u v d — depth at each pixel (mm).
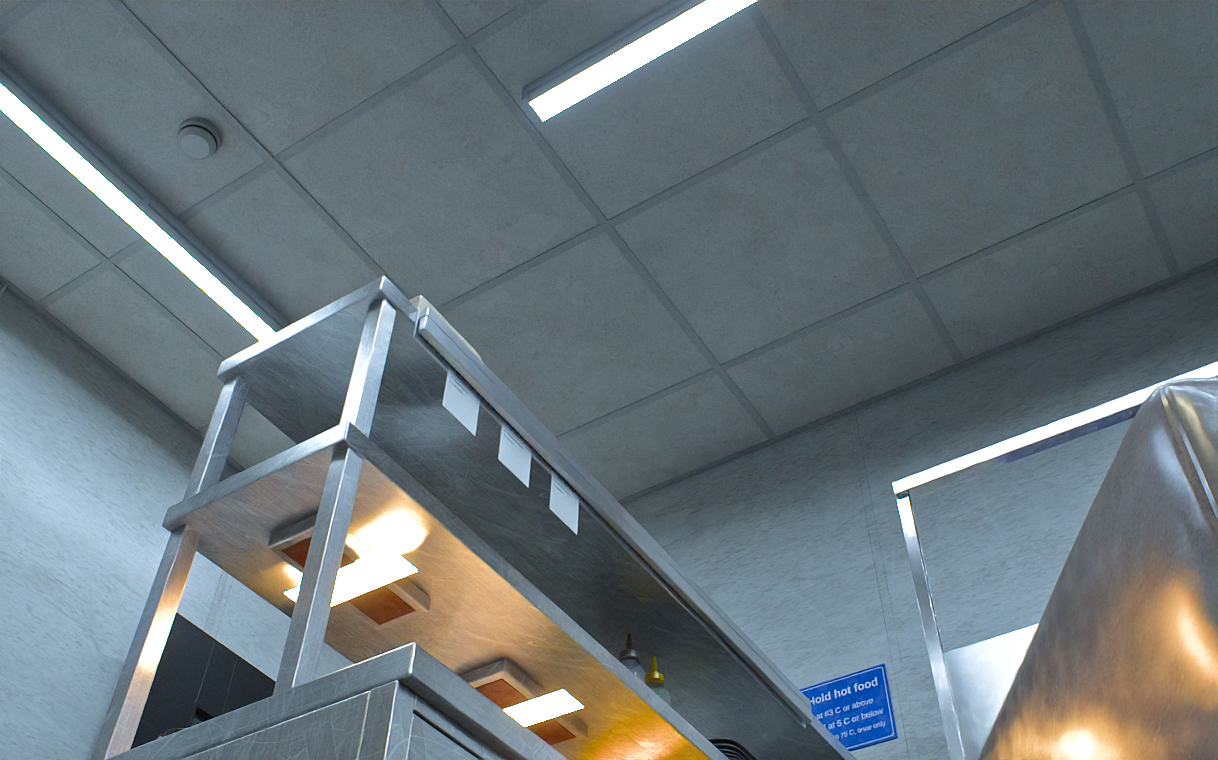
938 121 2840
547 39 2705
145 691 1487
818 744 2640
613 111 2832
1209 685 580
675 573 2210
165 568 1606
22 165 2960
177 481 3497
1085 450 2991
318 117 2854
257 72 2773
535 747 1309
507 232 3085
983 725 2180
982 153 2900
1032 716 828
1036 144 2881
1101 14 2646
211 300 3259
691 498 3670
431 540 1672
